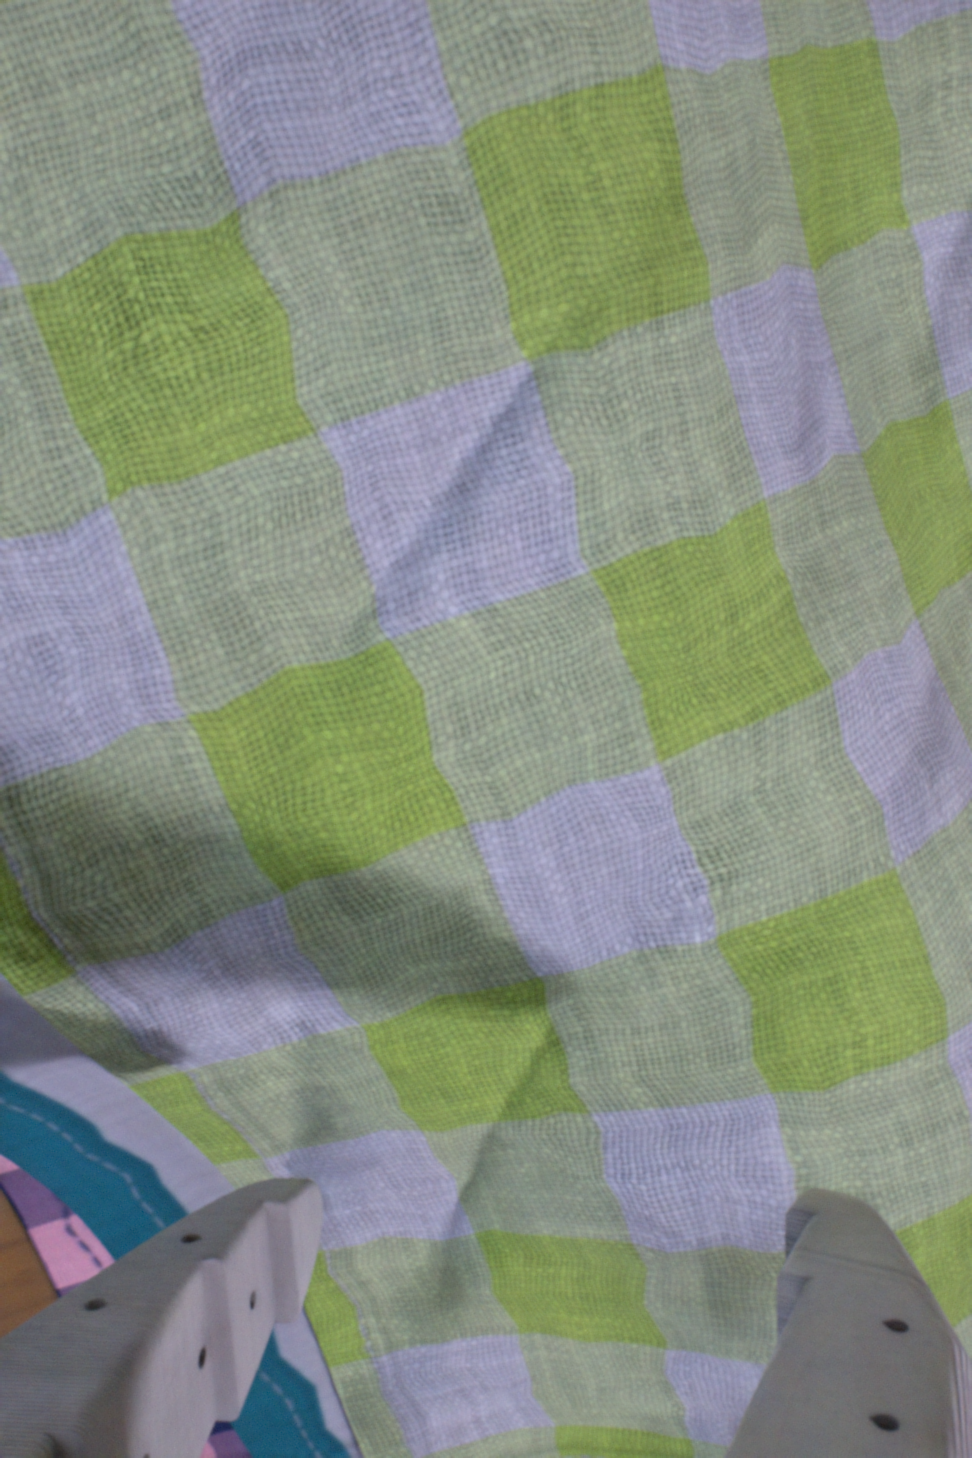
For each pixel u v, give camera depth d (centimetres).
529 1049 12.9
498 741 11.4
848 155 12.9
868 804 12.3
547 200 10.3
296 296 10.5
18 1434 7.4
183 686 10.9
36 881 10.8
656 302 10.9
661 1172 13.3
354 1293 15.4
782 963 12.3
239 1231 9.8
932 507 13.9
